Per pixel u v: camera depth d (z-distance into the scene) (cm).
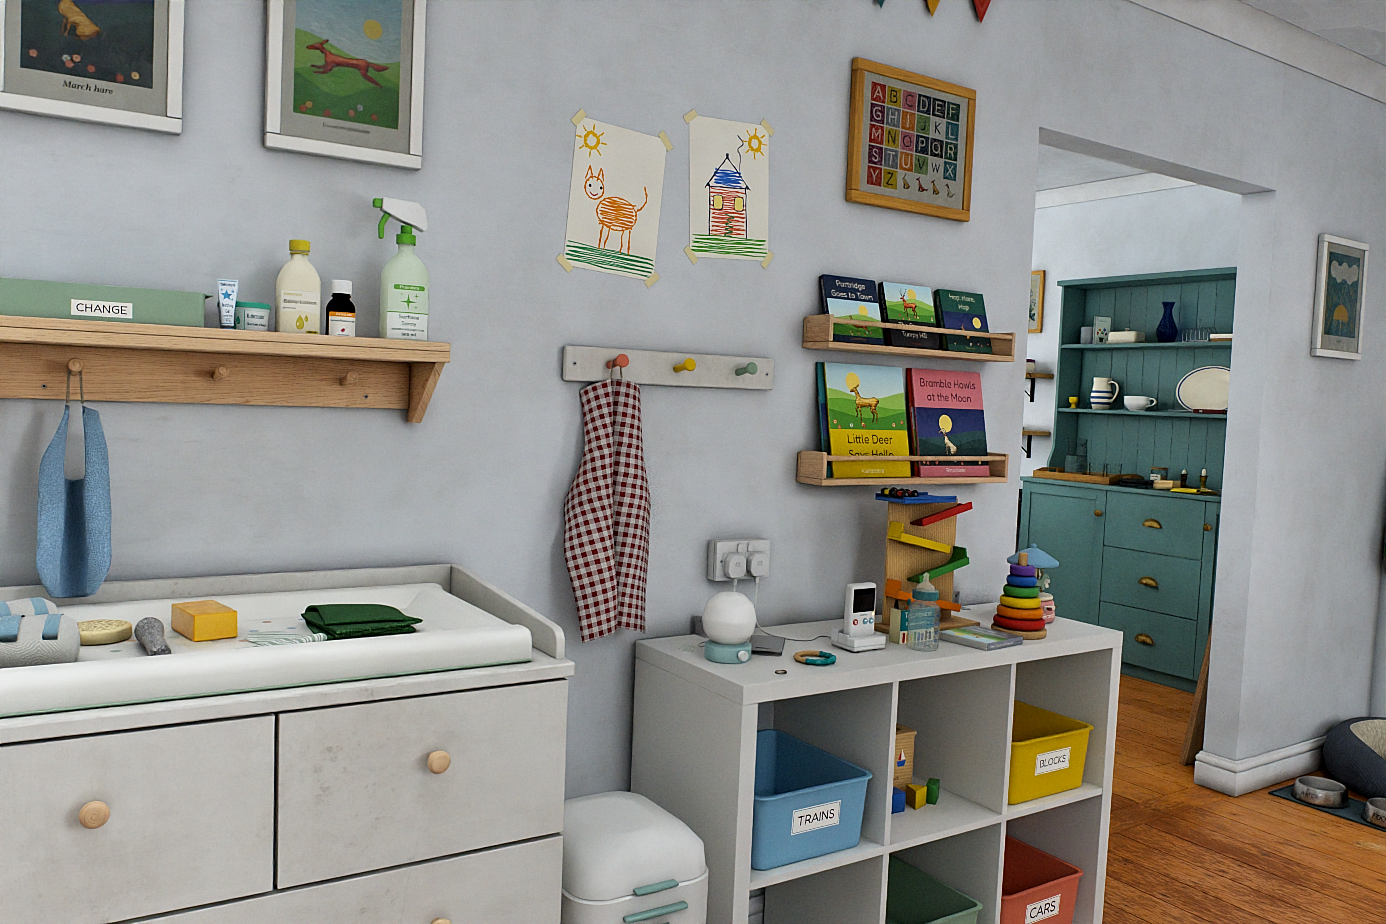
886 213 257.8
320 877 142.8
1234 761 362.1
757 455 241.9
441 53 195.9
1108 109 300.6
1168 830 330.4
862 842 217.7
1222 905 280.3
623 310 220.5
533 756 158.9
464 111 199.0
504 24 202.0
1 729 121.3
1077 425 594.7
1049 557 260.2
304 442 187.6
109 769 127.9
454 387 201.9
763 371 239.0
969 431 272.3
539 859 160.7
